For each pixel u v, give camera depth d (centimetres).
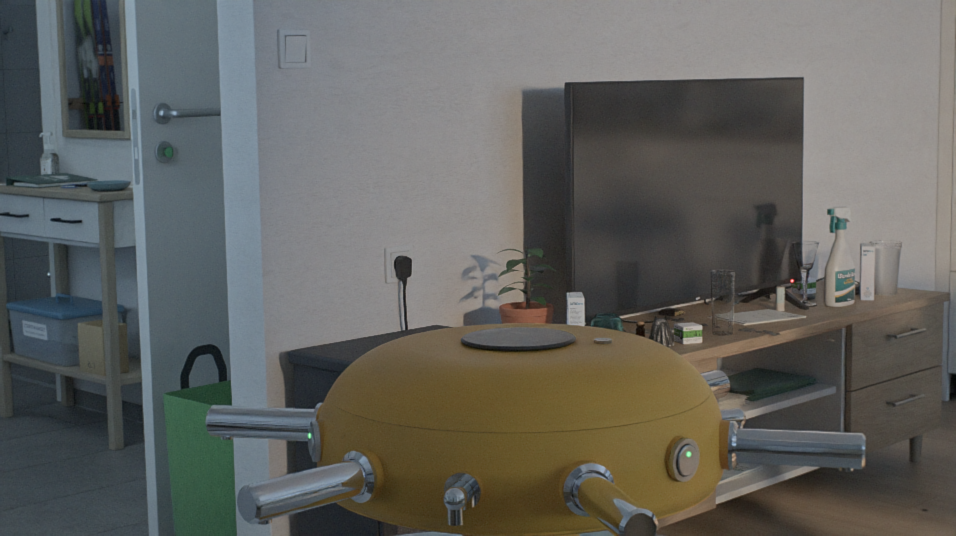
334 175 328.1
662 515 139.5
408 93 341.5
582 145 352.8
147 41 352.4
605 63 388.9
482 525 134.9
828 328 390.2
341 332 333.1
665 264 378.7
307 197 323.3
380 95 335.6
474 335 154.0
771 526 383.0
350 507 143.3
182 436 348.0
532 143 371.8
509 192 367.4
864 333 406.8
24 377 590.0
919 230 510.6
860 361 406.5
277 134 316.3
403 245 343.5
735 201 397.8
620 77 393.6
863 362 407.6
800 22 450.4
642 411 138.6
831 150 467.9
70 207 476.5
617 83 360.1
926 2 502.0
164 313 361.7
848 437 144.9
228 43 316.5
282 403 322.9
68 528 391.1
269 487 130.9
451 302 356.4
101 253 465.8
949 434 475.7
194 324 368.4
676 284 382.6
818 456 145.0
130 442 482.8
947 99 510.7
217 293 372.8
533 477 133.9
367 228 336.0
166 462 365.4
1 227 509.2
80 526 392.7
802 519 388.6
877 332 411.6
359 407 142.9
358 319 336.3
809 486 419.1
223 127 320.7
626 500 124.1
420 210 347.0
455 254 356.1
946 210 515.1
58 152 531.8
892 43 488.6
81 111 515.7
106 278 465.3
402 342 154.2
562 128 379.2
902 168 499.4
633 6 395.0
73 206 475.1
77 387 539.0
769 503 403.4
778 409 420.1
